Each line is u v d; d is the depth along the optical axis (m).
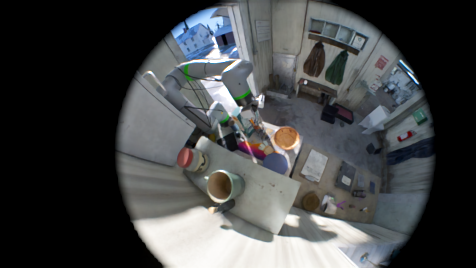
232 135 0.783
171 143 0.226
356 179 0.766
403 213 0.284
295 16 0.554
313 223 0.410
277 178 0.278
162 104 0.144
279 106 2.052
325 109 1.852
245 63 0.292
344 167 0.788
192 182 0.271
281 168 0.606
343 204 0.690
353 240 0.230
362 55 0.701
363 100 1.473
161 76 0.261
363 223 0.576
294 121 1.897
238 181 0.221
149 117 0.117
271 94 2.152
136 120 0.078
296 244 0.188
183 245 0.056
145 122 0.109
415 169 0.574
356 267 0.072
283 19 0.651
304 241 0.212
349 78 1.259
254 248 0.132
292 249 0.161
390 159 1.274
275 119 1.912
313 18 0.480
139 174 0.080
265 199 0.256
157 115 0.142
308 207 0.688
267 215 0.239
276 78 1.748
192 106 0.396
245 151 0.728
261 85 1.819
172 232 0.061
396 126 1.208
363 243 0.191
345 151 1.657
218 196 0.196
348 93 1.581
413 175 0.593
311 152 0.873
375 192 0.690
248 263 0.087
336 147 1.689
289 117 1.934
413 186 0.531
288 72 1.797
